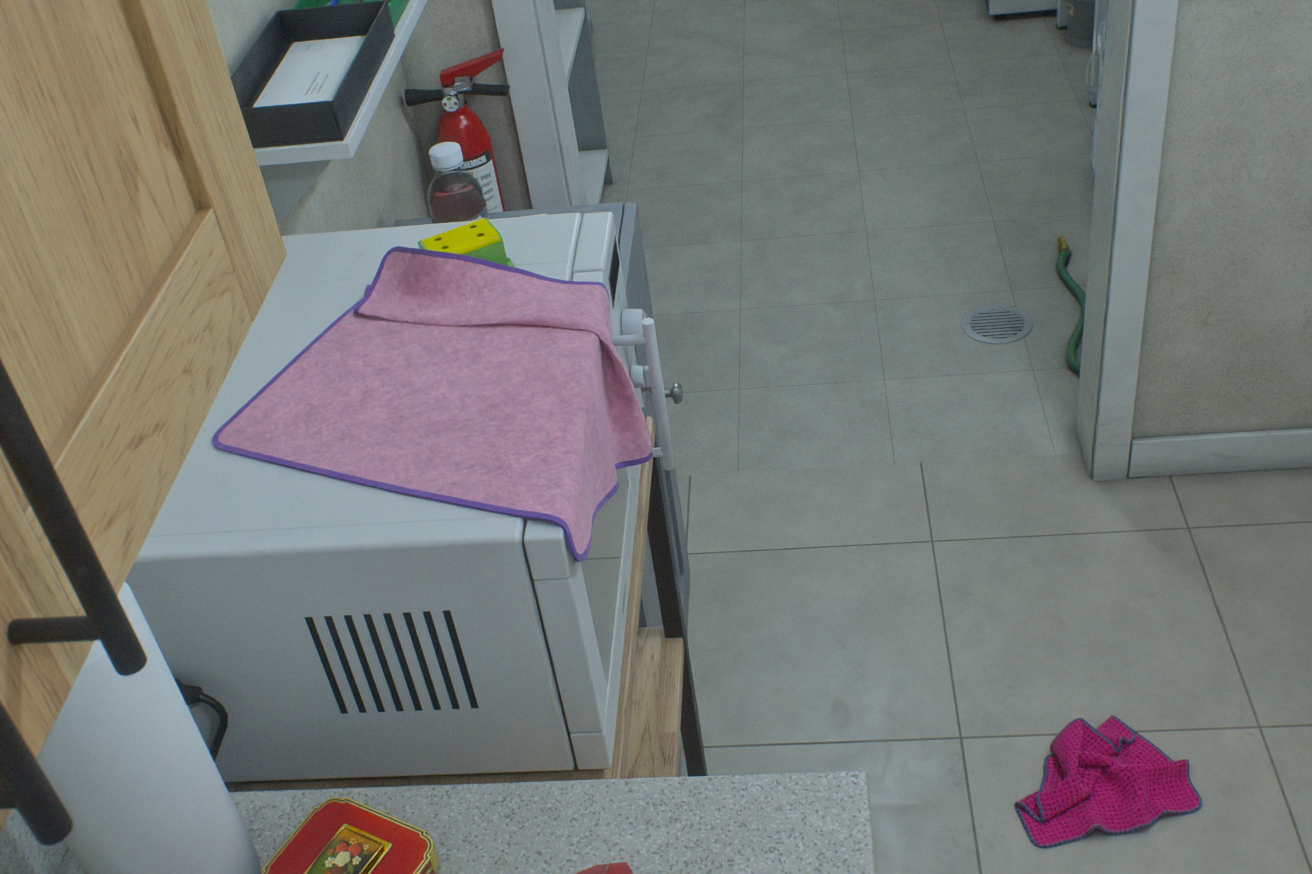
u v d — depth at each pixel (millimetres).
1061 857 2020
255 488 1137
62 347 575
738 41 4431
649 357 1366
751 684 2344
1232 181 2262
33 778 445
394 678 1155
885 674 2327
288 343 1303
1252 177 2256
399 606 1103
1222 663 2262
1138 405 2542
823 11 4540
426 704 1173
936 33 4303
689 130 3982
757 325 3174
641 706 1730
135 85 651
